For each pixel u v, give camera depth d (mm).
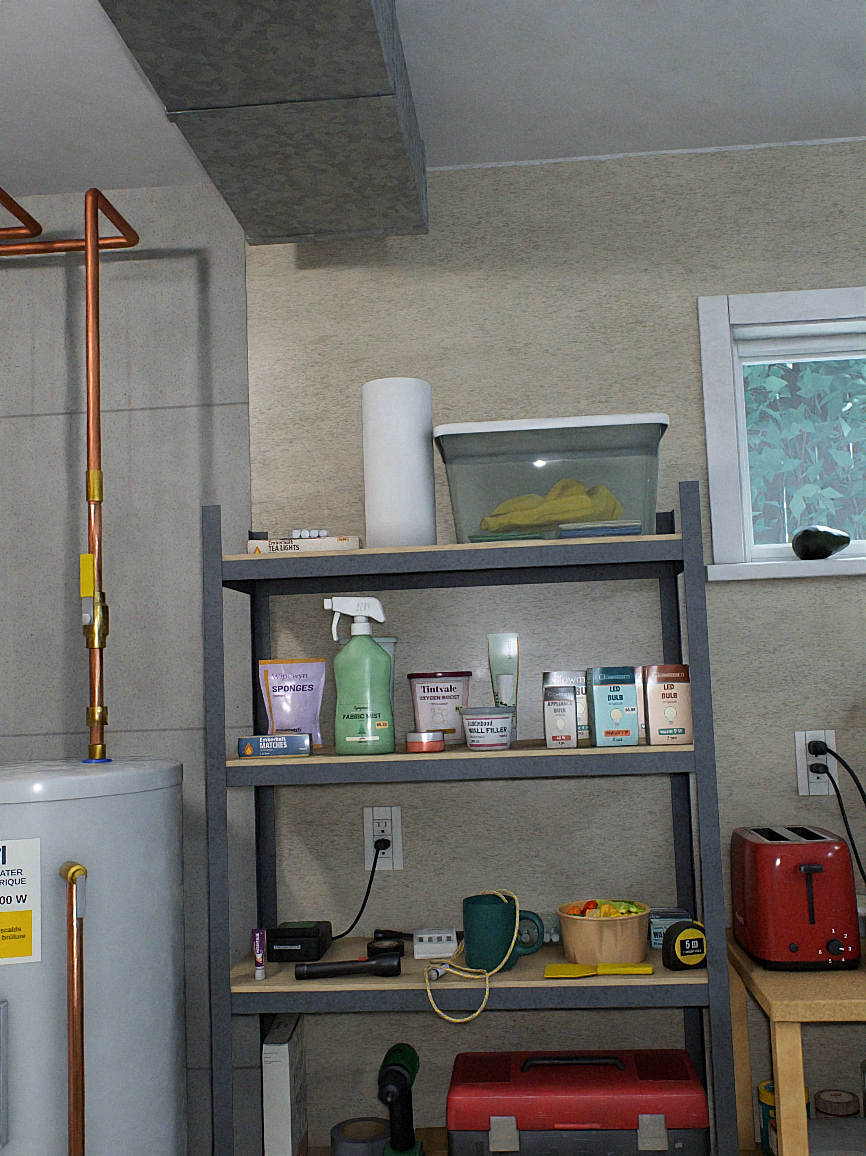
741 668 2039
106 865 1653
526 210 2146
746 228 2110
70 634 2137
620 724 1734
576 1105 1723
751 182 2117
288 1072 1785
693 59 1822
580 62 1818
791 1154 1526
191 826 2087
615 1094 1723
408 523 1801
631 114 1993
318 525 2122
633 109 1976
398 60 1637
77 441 2170
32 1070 1574
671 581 2043
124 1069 1644
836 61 1845
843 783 2008
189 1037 2053
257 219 1954
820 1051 1971
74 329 2191
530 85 1883
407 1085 1760
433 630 2088
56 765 1760
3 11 1625
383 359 2141
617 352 2108
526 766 1715
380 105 1579
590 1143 1716
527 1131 1724
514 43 1757
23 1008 1578
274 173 1782
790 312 2077
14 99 1864
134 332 2181
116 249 2199
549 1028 2009
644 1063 1832
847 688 2022
